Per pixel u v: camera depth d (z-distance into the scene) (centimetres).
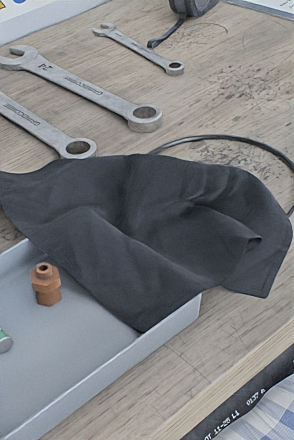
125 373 58.0
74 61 98.4
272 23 103.6
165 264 62.7
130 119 84.0
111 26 104.5
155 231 70.2
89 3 112.8
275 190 74.8
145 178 70.0
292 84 90.6
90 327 61.5
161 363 58.6
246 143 81.5
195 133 83.6
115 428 54.3
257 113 86.0
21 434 51.8
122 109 86.4
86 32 104.8
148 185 69.4
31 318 62.7
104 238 64.7
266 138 82.0
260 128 83.6
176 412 55.1
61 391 56.7
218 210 71.7
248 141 81.1
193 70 94.8
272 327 60.8
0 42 105.1
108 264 63.8
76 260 63.7
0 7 102.5
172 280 61.6
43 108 89.6
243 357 58.7
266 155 79.5
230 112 86.6
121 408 55.6
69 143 80.8
